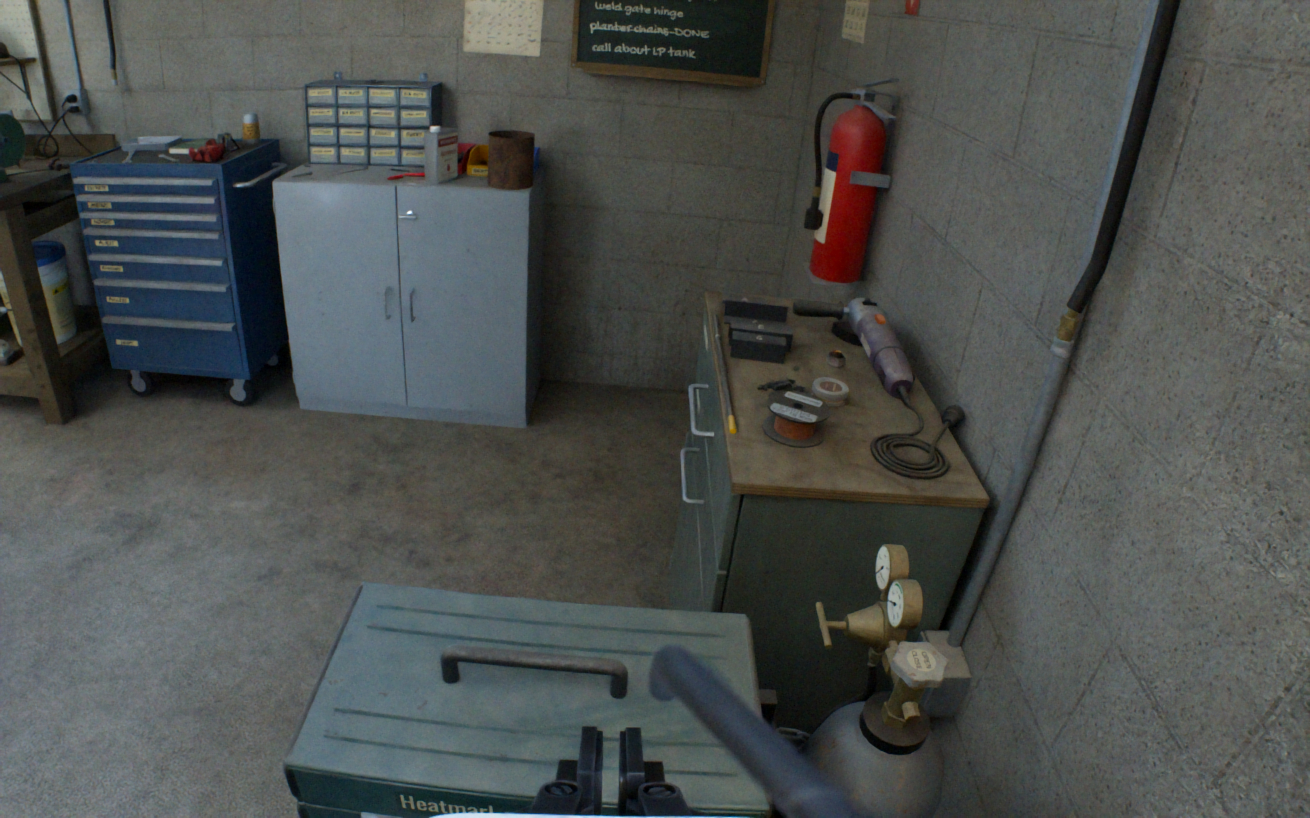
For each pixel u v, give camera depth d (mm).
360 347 2742
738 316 1603
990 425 1169
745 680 824
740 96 2704
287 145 2798
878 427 1248
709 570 1264
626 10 2559
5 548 2011
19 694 1591
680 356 3202
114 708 1604
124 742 1531
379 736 714
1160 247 762
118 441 2566
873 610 881
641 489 2624
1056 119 993
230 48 2615
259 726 1633
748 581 1169
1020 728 962
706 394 1548
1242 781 571
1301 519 547
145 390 2830
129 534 2144
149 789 1442
